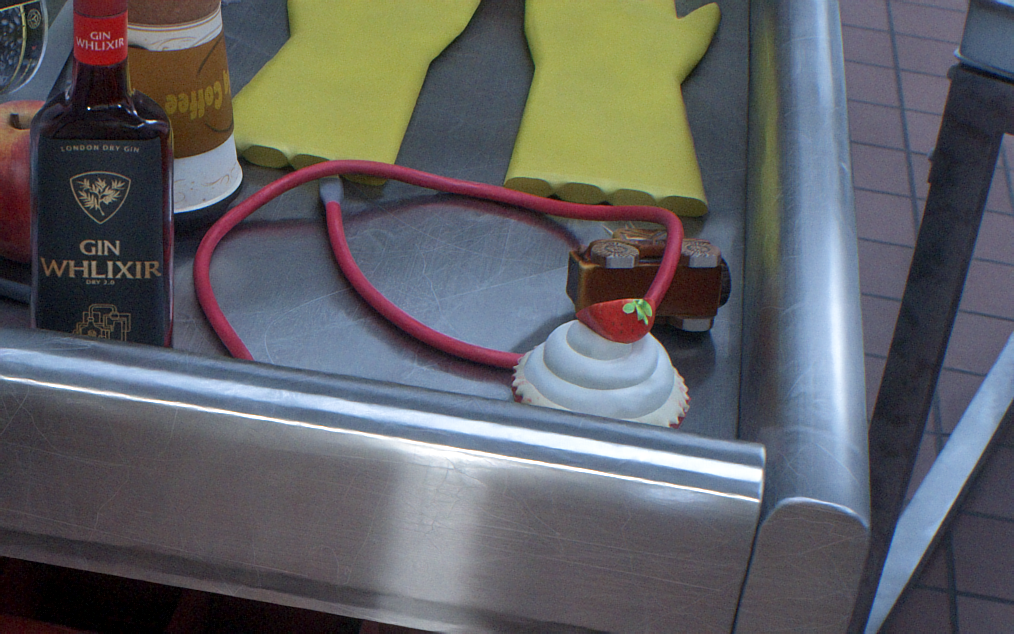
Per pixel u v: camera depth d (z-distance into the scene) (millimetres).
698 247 842
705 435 679
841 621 676
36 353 720
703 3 1138
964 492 2048
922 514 1981
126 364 714
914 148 2853
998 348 2432
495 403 694
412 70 1033
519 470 679
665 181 942
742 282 891
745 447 674
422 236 921
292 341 852
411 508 699
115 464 724
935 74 3059
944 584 2072
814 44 932
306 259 905
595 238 921
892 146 2856
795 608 679
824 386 702
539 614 713
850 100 2974
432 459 686
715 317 868
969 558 2106
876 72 3057
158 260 771
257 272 896
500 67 1063
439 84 1046
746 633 692
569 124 987
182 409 704
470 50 1080
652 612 698
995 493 2197
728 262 905
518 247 914
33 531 755
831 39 943
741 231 928
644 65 1043
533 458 678
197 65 878
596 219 915
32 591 1394
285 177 934
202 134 897
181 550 741
